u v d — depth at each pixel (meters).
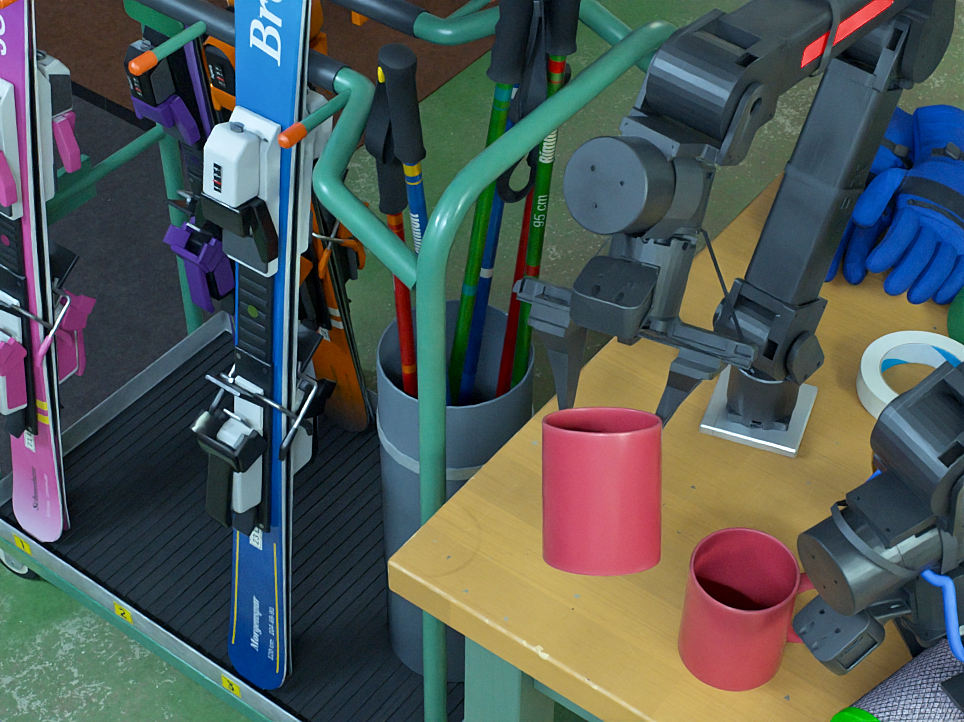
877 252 1.544
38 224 1.870
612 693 1.260
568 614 1.313
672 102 1.085
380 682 2.002
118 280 2.737
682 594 1.329
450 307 1.801
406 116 1.399
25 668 2.186
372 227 1.377
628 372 1.512
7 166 1.779
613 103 3.126
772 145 3.037
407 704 1.983
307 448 1.834
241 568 1.914
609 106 3.119
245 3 1.493
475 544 1.363
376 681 2.006
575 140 3.040
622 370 1.513
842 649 1.115
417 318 1.395
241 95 1.547
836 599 1.091
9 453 2.456
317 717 1.968
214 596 2.094
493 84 3.165
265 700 1.945
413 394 1.708
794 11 1.124
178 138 2.027
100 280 2.737
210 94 1.987
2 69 1.757
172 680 2.175
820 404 1.486
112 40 3.246
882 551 1.067
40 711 2.139
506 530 1.374
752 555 1.269
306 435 1.820
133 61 1.512
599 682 1.267
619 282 1.059
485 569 1.344
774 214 1.334
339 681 2.003
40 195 1.845
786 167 1.321
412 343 1.662
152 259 2.777
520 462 1.430
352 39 3.262
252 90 1.536
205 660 1.987
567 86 1.434
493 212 1.639
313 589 2.105
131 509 2.194
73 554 2.141
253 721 2.002
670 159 1.062
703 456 1.438
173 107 1.946
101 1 3.346
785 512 1.393
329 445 2.284
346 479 2.241
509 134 1.382
